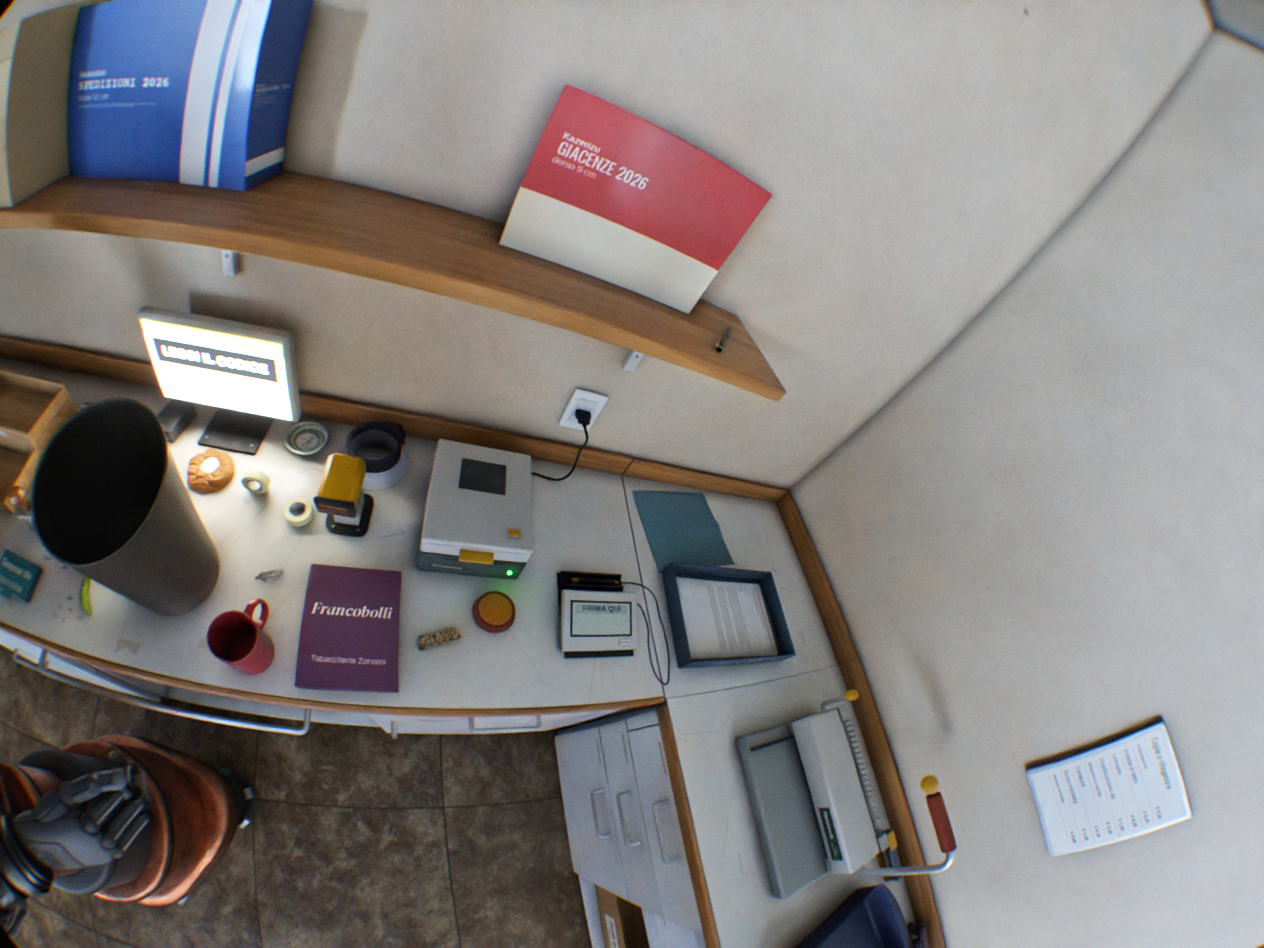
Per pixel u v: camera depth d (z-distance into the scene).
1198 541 0.380
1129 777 0.357
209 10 0.128
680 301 0.632
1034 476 0.713
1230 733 0.219
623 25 0.359
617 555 0.957
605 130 0.408
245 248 0.293
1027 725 0.592
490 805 1.087
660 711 0.764
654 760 0.757
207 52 0.167
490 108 0.422
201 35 0.146
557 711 0.660
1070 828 0.408
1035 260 0.716
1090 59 0.304
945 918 0.522
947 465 0.914
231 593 0.483
